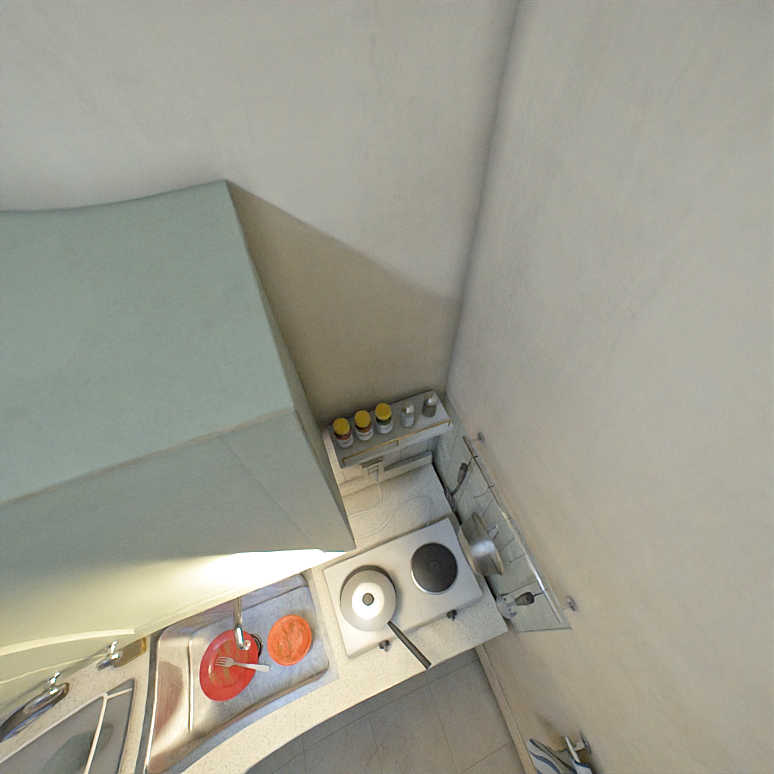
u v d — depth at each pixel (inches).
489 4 18.78
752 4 12.69
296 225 23.67
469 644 51.97
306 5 16.52
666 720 27.25
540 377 27.06
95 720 49.86
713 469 16.77
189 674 56.77
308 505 24.68
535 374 27.53
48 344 14.96
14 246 17.54
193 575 28.42
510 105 21.22
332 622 53.48
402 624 50.67
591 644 32.80
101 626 29.58
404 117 20.95
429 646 51.93
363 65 18.49
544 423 28.53
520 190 22.72
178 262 17.09
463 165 24.48
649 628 24.73
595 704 36.33
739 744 22.68
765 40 12.48
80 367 14.42
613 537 25.03
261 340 14.91
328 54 17.74
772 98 12.37
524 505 36.61
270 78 17.65
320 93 18.72
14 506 14.22
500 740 75.25
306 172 21.41
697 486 17.78
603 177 17.18
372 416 44.46
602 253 18.59
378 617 47.65
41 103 16.57
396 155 22.45
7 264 17.00
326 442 47.07
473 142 23.49
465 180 25.40
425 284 31.69
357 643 49.71
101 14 15.50
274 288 26.72
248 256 17.61
